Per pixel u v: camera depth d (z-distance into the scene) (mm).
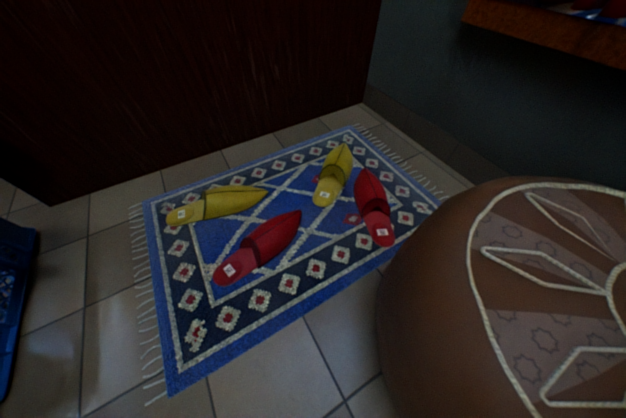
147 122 607
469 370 185
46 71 453
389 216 593
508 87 509
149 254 538
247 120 751
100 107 535
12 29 398
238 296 477
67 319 460
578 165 461
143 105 575
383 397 382
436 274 236
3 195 666
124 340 436
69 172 599
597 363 172
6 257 538
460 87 597
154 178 702
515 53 475
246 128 770
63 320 459
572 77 420
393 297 302
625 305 199
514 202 274
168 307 466
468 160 656
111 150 612
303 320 454
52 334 444
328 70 770
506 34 455
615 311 196
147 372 406
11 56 418
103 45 467
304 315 460
